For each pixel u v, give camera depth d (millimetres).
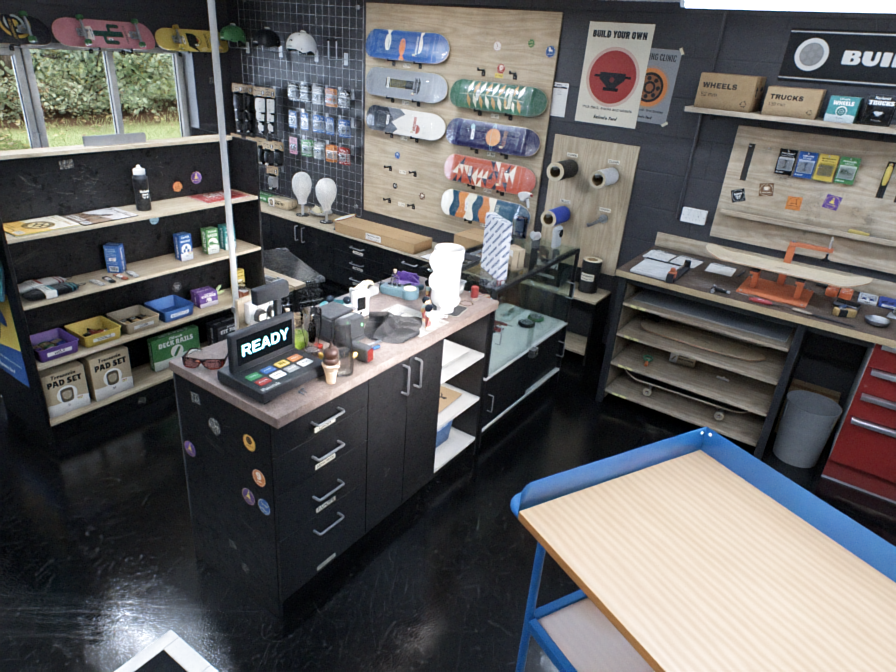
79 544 2685
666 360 3991
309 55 5428
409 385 2563
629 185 4158
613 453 3549
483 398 3359
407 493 2911
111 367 3419
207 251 3756
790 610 1440
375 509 2716
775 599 1466
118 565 2597
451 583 2625
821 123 3255
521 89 4348
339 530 2533
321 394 2153
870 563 1589
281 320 2227
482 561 2747
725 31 3597
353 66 5192
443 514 2997
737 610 1428
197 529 2587
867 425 3201
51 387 3195
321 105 5526
